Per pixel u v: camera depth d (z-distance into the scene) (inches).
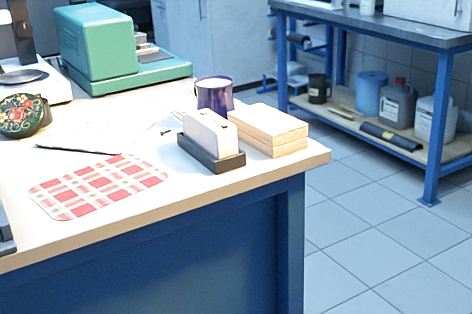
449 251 85.93
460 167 100.62
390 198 101.74
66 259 34.39
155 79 58.51
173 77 59.56
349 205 100.17
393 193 103.37
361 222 94.82
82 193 37.52
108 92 56.22
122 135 46.22
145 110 52.13
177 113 50.91
